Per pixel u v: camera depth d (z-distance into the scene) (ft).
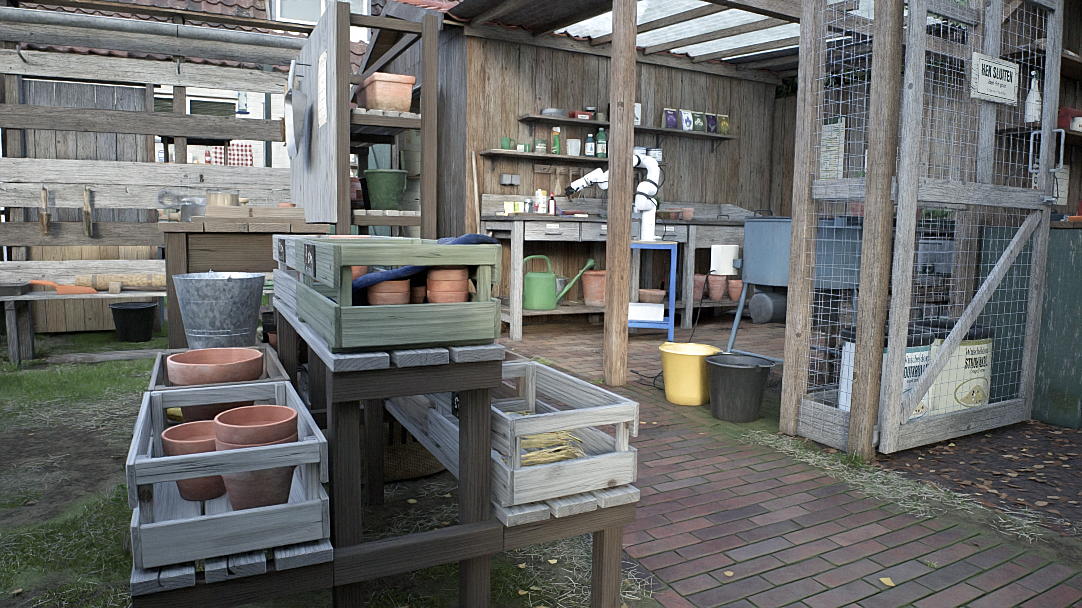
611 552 4.374
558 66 17.672
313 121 8.143
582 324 18.509
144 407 3.851
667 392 10.304
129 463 2.951
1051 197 8.677
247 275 6.628
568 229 15.936
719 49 18.371
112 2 11.652
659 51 18.072
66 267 12.357
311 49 8.172
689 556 5.384
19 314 12.131
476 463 3.862
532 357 13.465
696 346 10.715
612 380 11.212
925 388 7.813
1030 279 8.798
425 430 5.227
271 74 13.638
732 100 20.437
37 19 11.048
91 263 12.540
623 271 11.081
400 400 5.830
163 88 29.804
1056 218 10.168
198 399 4.322
